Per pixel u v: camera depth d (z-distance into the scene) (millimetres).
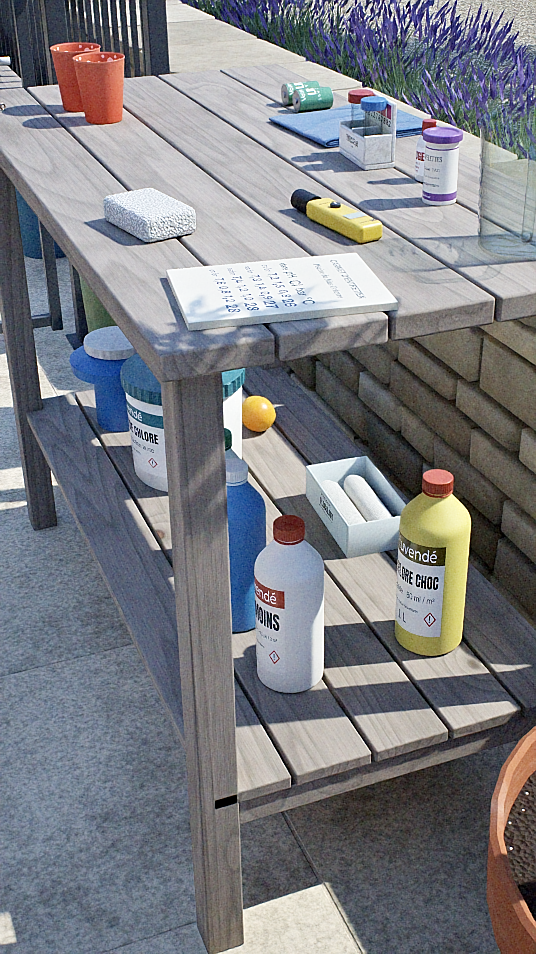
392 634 1687
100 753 1876
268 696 1576
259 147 1725
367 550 1859
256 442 2192
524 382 1963
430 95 3838
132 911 1611
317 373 2832
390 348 2411
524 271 1266
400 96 4438
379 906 1611
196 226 1417
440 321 1192
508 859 1113
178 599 1303
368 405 2574
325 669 1622
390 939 1565
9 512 2511
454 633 1632
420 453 2387
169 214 1363
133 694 1997
